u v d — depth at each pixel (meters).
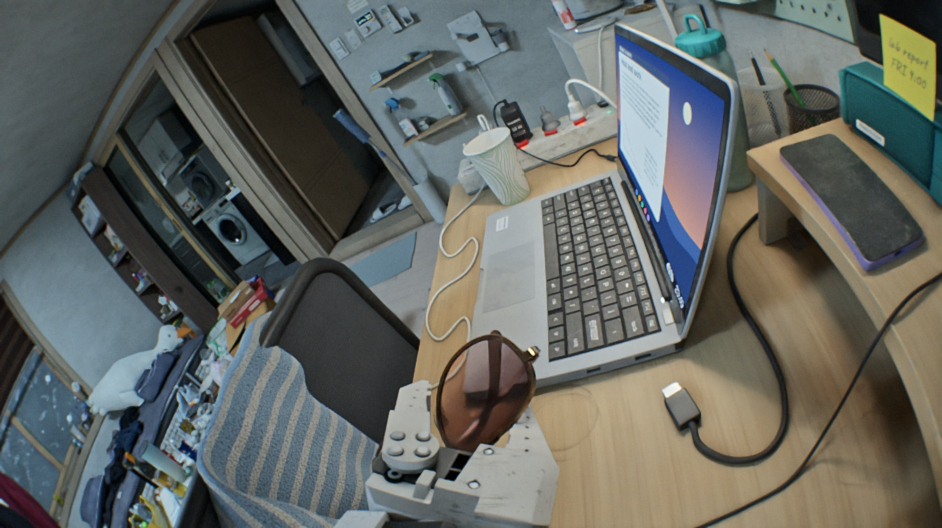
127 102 1.950
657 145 0.326
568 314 0.386
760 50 0.450
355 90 2.014
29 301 1.640
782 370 0.236
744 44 0.492
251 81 2.350
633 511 0.229
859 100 0.182
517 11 1.699
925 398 0.075
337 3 1.687
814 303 0.252
